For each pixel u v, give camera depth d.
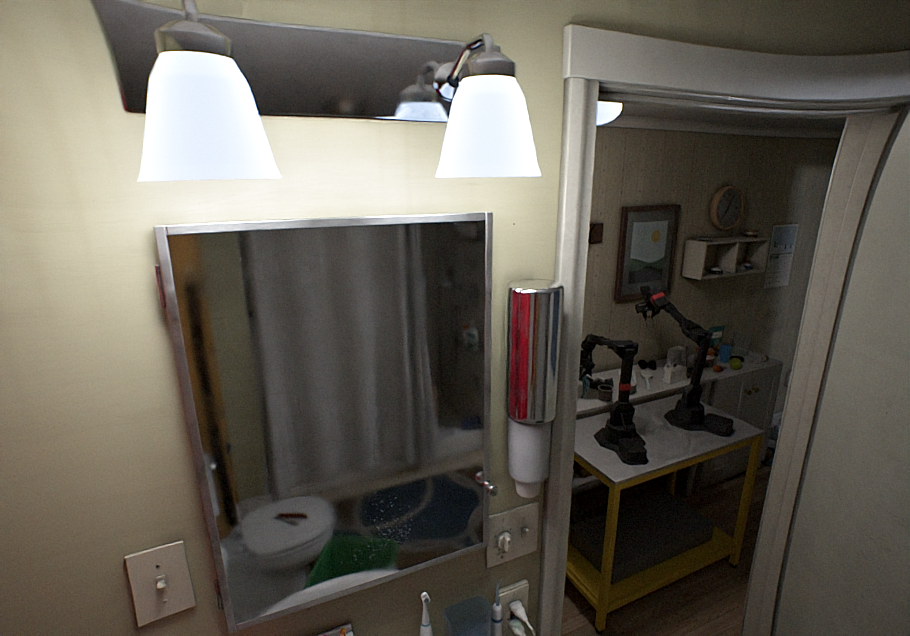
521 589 0.976
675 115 2.458
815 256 1.353
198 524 0.683
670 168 2.738
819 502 1.352
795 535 1.458
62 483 0.598
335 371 0.684
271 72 0.557
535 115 0.742
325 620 0.815
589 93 0.757
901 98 1.100
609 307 2.809
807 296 1.385
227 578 0.694
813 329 1.377
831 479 1.305
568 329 0.855
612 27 0.759
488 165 0.528
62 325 0.557
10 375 0.551
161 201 0.567
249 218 0.612
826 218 1.312
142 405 0.614
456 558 0.902
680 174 2.781
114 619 0.668
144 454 0.629
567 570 2.306
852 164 1.250
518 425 0.804
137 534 0.651
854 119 1.242
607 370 2.931
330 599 0.776
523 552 0.965
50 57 0.502
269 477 0.683
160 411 0.625
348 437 0.719
